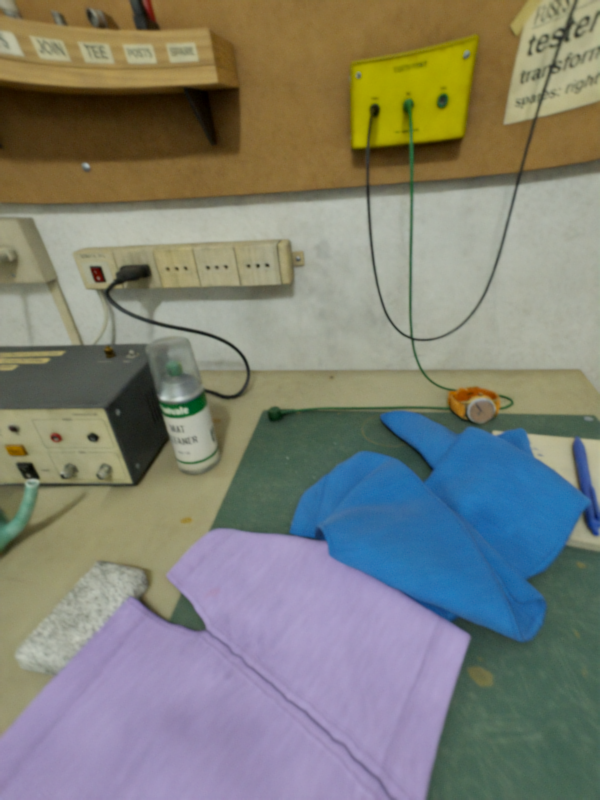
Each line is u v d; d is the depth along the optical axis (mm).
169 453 543
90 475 488
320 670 304
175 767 267
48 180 598
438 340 649
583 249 561
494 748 274
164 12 494
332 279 625
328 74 493
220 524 433
